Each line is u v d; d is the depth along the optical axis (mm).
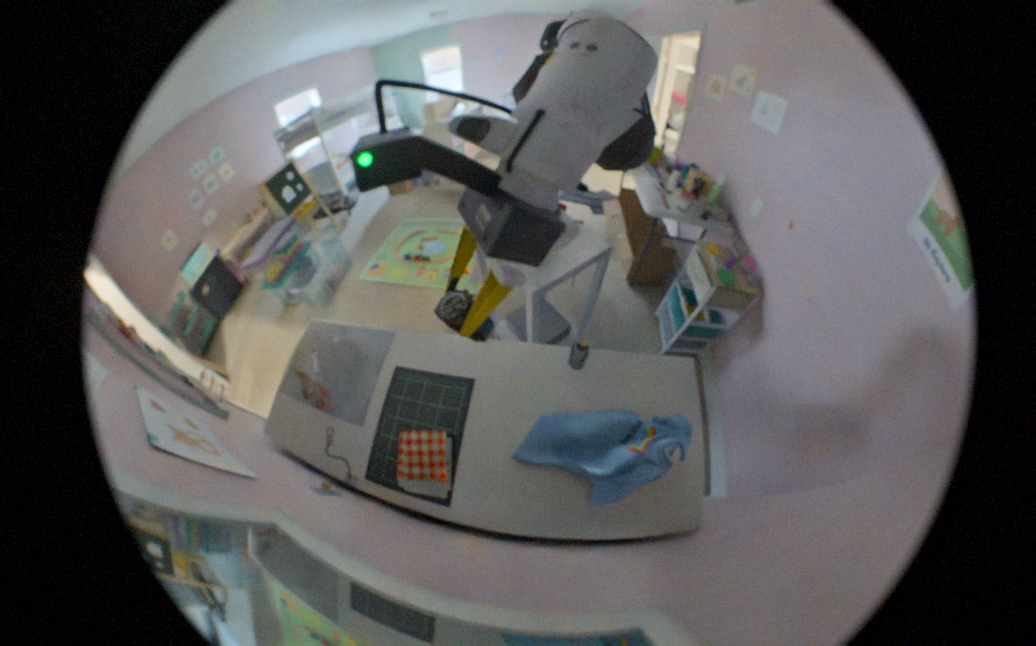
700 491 422
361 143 116
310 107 1557
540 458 463
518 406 552
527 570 262
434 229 2221
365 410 535
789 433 626
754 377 935
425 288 1827
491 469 478
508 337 1420
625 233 1833
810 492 382
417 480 446
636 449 438
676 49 1243
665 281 1846
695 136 1363
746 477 807
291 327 1667
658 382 572
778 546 167
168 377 203
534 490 455
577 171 183
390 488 441
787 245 713
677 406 537
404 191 2703
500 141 167
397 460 477
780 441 666
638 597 165
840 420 379
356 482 439
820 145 350
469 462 485
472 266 1926
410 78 3621
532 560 307
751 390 942
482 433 520
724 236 1232
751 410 912
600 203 2414
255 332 1648
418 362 610
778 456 650
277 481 256
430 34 2661
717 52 677
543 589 202
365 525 280
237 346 1556
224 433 270
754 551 192
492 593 180
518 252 219
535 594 188
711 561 217
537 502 441
